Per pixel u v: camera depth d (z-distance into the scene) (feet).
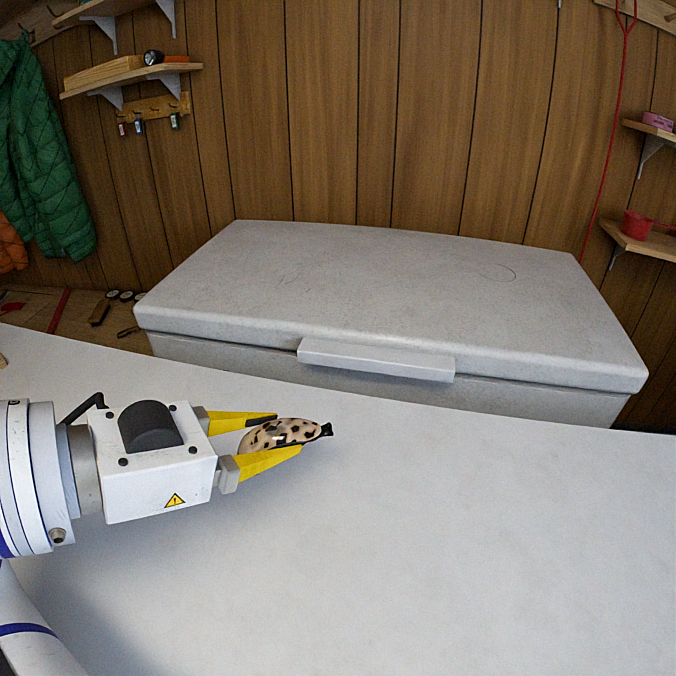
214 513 1.169
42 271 5.036
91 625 0.804
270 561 1.043
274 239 2.867
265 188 3.582
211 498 1.215
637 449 1.300
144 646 0.787
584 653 0.723
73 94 2.606
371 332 1.882
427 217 3.422
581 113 2.471
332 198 3.513
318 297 2.149
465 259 2.582
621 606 0.811
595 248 3.151
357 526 1.142
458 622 0.873
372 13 2.395
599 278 3.317
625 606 0.807
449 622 0.876
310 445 1.410
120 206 4.030
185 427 0.812
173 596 0.926
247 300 2.132
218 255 2.653
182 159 3.535
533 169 2.895
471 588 0.953
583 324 1.938
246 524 1.142
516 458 1.329
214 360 2.236
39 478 0.510
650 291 3.215
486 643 0.812
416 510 1.183
